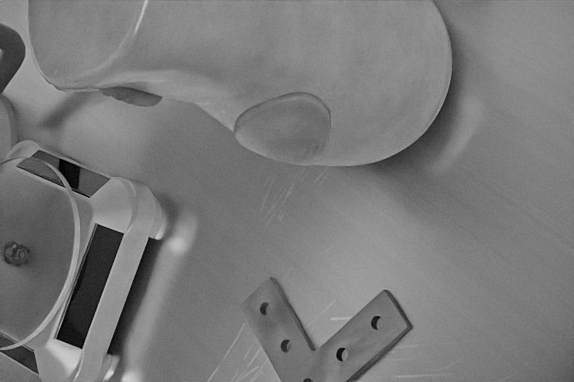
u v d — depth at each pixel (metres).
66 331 0.557
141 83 0.391
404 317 0.481
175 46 0.370
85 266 0.557
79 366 0.555
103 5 0.367
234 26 0.384
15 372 0.611
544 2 0.476
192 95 0.414
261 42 0.396
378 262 0.496
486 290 0.464
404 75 0.454
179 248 0.563
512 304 0.456
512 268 0.459
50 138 0.634
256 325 0.521
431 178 0.489
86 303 0.556
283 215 0.531
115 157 0.602
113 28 0.362
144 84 0.395
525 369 0.447
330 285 0.508
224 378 0.531
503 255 0.463
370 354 0.484
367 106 0.447
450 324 0.470
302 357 0.503
